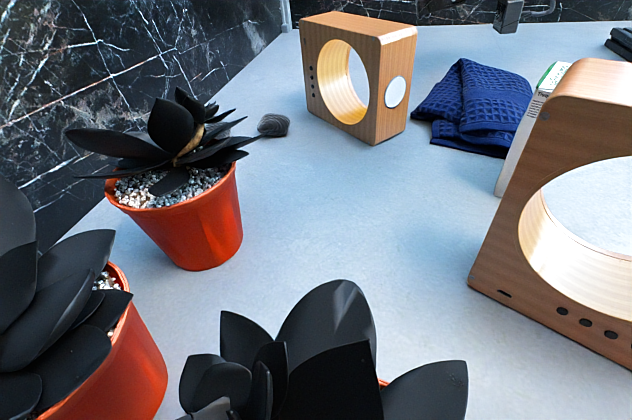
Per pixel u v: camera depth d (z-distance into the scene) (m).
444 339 0.201
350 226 0.282
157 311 0.230
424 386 0.096
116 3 0.332
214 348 0.206
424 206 0.295
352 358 0.065
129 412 0.154
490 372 0.185
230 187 0.224
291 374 0.073
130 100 0.361
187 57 0.454
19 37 0.249
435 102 0.394
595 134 0.129
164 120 0.179
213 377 0.081
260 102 0.499
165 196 0.208
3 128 0.243
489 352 0.193
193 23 0.461
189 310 0.229
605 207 0.279
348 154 0.370
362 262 0.251
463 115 0.358
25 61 0.254
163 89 0.412
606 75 0.139
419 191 0.311
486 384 0.180
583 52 0.573
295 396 0.075
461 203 0.295
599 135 0.128
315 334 0.100
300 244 0.269
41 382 0.112
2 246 0.131
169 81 0.422
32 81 0.260
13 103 0.248
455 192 0.307
